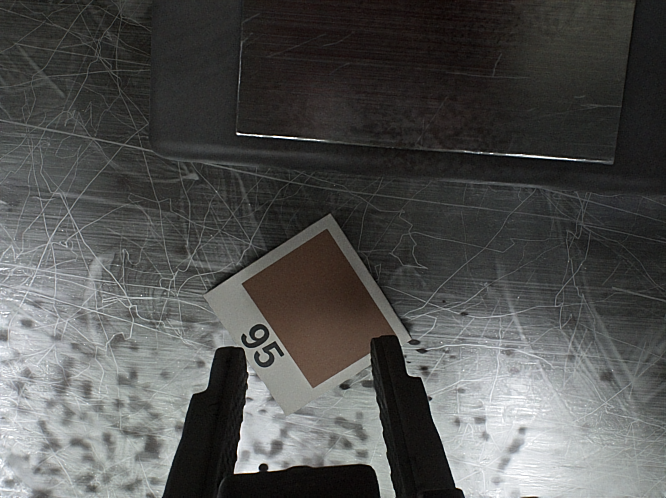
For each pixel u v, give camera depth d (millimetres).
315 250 213
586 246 220
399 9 167
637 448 232
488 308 224
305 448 231
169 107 174
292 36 168
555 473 233
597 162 174
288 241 212
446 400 229
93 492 234
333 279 214
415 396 157
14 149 215
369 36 168
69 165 216
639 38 172
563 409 229
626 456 232
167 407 229
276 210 218
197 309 224
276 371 219
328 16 168
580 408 229
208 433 146
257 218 219
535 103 171
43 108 213
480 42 169
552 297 223
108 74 211
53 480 233
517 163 177
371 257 221
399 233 220
